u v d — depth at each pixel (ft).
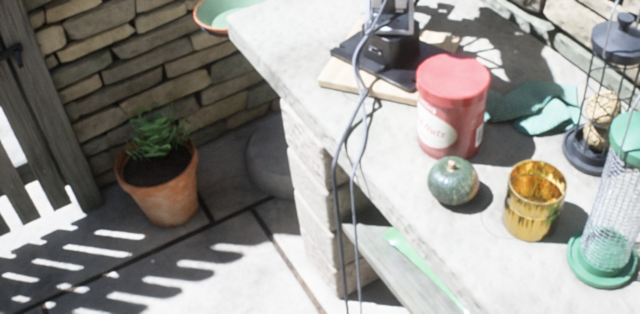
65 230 6.417
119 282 5.890
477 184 2.820
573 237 2.648
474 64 2.967
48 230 6.433
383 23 3.368
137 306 5.679
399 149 3.185
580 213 2.787
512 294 2.524
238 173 6.810
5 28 4.932
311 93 3.557
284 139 6.663
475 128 2.971
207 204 6.533
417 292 4.322
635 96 3.375
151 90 6.439
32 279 5.969
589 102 2.837
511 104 3.240
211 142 7.198
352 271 5.391
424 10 4.087
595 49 2.575
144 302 5.707
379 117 3.367
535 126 3.164
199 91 6.833
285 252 6.029
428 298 4.278
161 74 6.408
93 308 5.685
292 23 4.092
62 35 5.515
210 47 6.498
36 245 6.292
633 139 2.041
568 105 3.321
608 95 2.767
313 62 3.764
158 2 5.873
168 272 5.941
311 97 3.531
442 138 2.992
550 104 3.249
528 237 2.681
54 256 6.170
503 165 3.046
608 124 2.788
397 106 3.419
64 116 5.760
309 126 3.597
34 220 6.256
